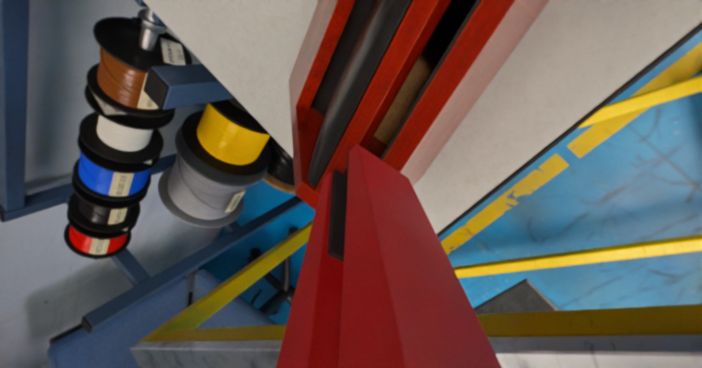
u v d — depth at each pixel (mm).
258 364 384
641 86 865
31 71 562
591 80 192
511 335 245
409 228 81
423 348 51
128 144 515
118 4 582
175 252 1655
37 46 541
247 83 311
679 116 850
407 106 236
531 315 255
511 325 254
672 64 825
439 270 74
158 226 1316
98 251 663
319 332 71
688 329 194
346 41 217
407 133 142
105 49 404
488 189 238
